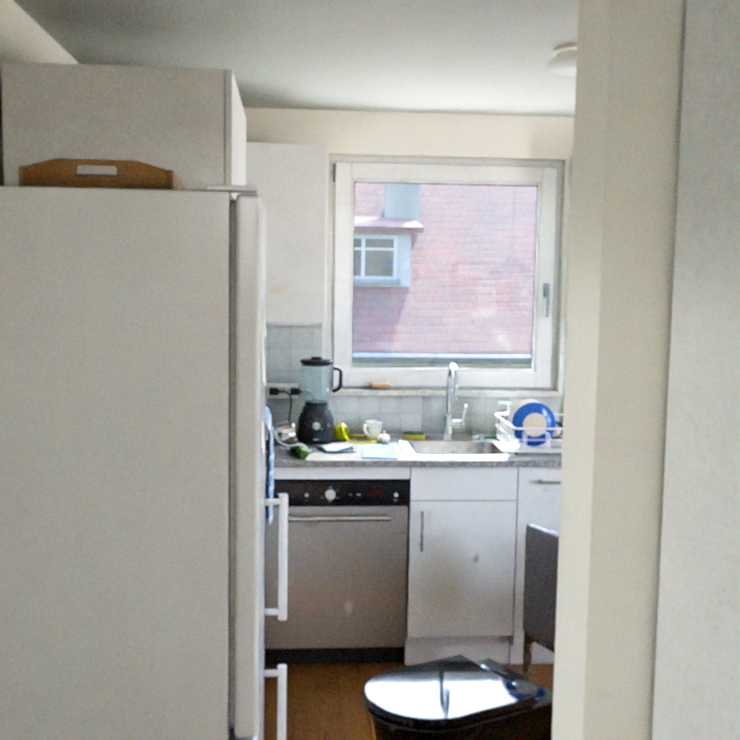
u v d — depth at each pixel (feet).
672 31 3.359
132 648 7.155
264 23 9.753
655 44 3.359
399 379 15.851
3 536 7.000
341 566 14.030
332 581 14.042
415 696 9.778
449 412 15.423
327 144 15.298
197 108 8.731
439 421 15.852
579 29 3.698
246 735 7.292
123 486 7.031
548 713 9.954
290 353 15.553
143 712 7.209
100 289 6.880
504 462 13.938
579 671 3.636
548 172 15.706
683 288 3.310
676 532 3.353
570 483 3.769
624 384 3.470
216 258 6.922
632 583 3.547
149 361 6.957
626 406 3.479
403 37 10.258
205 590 7.154
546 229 15.795
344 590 14.069
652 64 3.365
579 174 3.684
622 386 3.470
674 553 3.369
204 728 7.258
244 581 7.170
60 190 6.792
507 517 14.124
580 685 3.623
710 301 3.099
